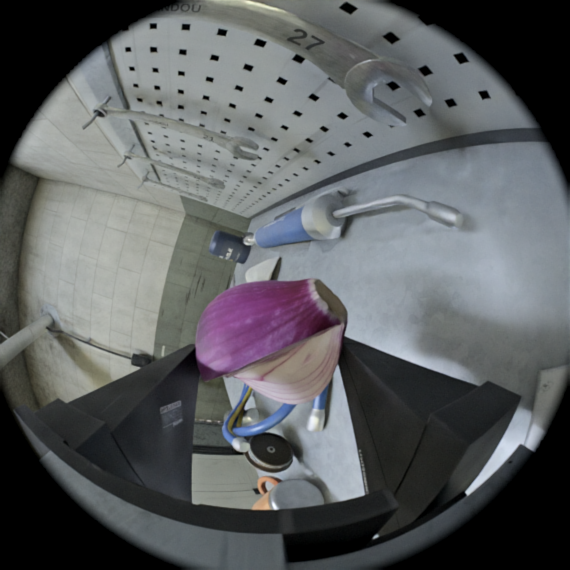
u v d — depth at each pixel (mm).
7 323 473
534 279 62
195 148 321
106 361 1184
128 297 1228
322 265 314
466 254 123
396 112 98
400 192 202
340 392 210
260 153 305
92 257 1055
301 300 76
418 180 179
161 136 276
